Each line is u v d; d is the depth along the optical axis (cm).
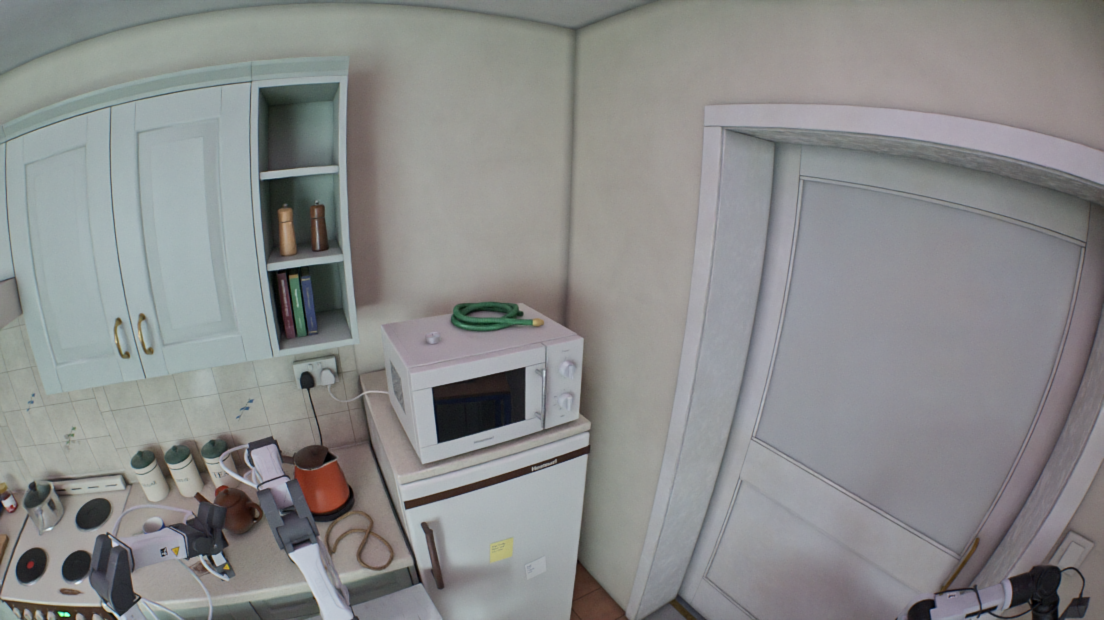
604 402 167.4
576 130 156.6
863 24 61.6
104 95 54.6
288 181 112.6
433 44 122.6
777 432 132.0
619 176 140.6
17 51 35.6
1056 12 22.5
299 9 96.7
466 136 139.3
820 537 116.4
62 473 83.5
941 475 81.1
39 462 76.2
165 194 73.4
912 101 58.4
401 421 112.1
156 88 63.1
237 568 86.3
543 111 150.3
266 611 87.3
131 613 40.2
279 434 133.1
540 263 169.5
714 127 102.5
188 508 101.4
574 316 177.3
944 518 78.7
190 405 112.8
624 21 122.7
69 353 65.5
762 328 132.0
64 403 83.0
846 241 103.4
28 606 36.1
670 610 172.8
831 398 113.3
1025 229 57.2
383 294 141.4
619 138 137.1
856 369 105.3
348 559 99.1
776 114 86.1
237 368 119.8
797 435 125.0
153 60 76.9
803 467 121.9
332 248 111.3
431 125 132.0
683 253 122.2
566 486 124.1
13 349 66.4
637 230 137.6
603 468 174.3
